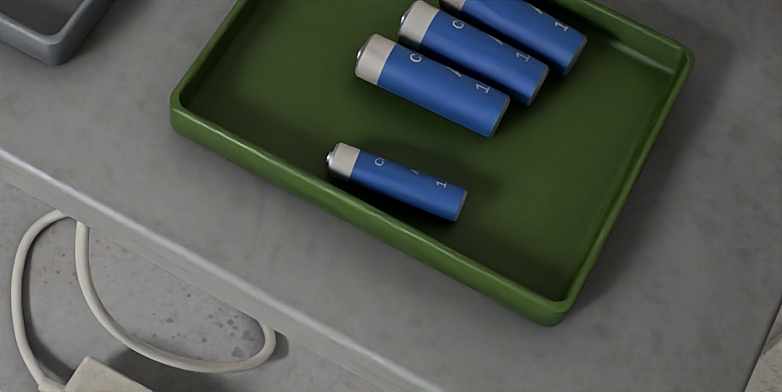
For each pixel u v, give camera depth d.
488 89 0.394
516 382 0.374
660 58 0.413
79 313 0.831
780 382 0.629
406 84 0.397
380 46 0.399
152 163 0.401
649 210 0.398
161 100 0.411
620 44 0.417
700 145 0.408
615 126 0.406
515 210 0.394
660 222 0.396
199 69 0.398
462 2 0.410
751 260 0.391
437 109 0.398
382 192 0.388
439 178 0.398
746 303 0.386
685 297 0.386
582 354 0.378
